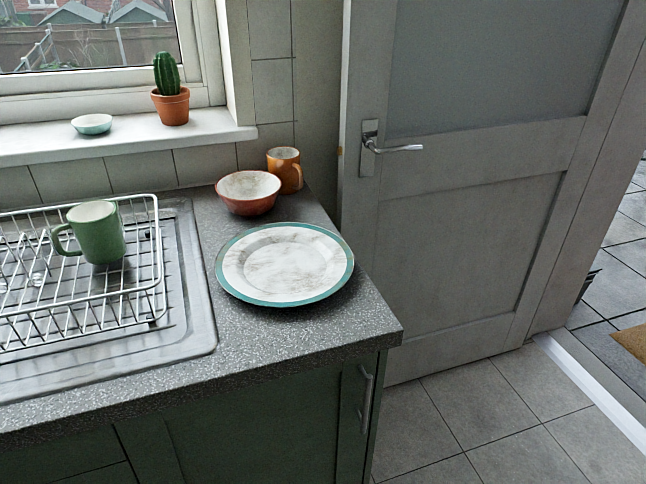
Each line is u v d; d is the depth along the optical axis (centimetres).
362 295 77.6
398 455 147.5
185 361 64.9
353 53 93.3
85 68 105.8
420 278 142.6
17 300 75.6
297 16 97.3
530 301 169.4
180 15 104.6
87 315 72.9
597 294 216.7
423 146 112.6
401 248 132.1
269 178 103.0
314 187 123.2
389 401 164.6
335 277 78.6
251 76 101.0
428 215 128.4
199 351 66.0
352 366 77.7
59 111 106.1
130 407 60.1
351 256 83.5
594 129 129.8
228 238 91.4
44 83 102.9
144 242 90.4
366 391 76.0
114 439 67.6
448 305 155.6
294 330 70.4
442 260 141.3
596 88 121.7
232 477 85.9
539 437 153.7
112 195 104.5
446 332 162.0
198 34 107.0
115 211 78.8
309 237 89.3
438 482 140.4
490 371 176.9
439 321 159.1
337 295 77.5
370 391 76.2
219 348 67.1
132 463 72.2
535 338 191.6
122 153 98.0
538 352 185.5
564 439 153.3
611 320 202.1
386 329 71.0
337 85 109.1
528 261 157.1
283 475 91.9
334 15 99.8
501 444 151.3
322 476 97.8
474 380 173.1
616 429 156.8
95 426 59.8
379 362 79.8
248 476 87.6
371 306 75.3
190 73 112.3
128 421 66.5
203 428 74.6
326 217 98.9
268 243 88.8
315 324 71.6
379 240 127.3
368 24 91.0
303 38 100.3
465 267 147.2
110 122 100.2
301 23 98.4
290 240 89.8
